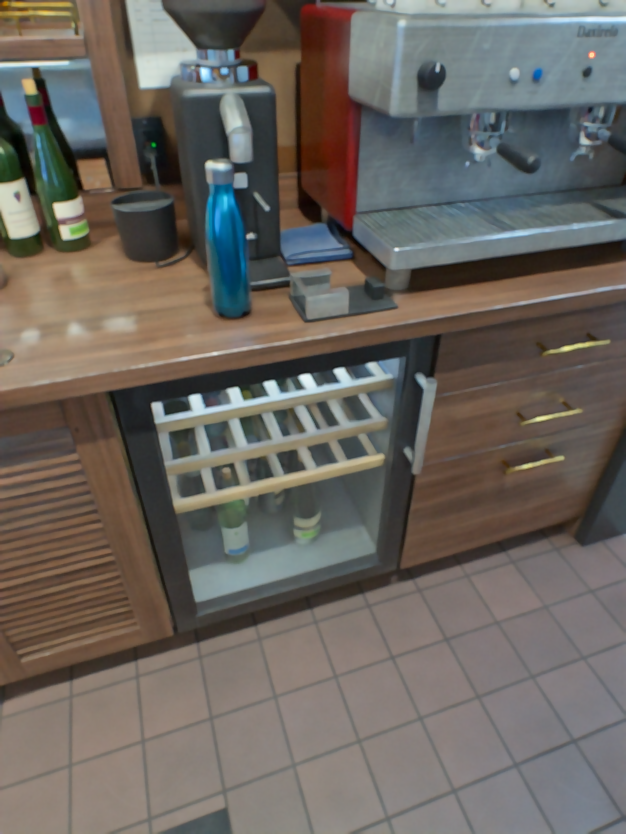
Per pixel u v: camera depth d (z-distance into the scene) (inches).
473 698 53.18
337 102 40.84
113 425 37.08
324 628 58.76
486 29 32.30
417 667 55.52
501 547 67.35
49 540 41.83
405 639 57.86
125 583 46.91
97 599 47.35
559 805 46.34
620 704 52.85
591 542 67.44
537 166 35.41
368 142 40.42
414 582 63.34
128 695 53.12
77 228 46.22
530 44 33.63
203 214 40.98
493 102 35.05
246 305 37.82
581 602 61.49
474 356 44.14
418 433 44.42
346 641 57.63
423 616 59.97
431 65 31.56
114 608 48.88
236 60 37.65
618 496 62.63
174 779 47.60
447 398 46.06
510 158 36.56
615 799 46.71
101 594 46.94
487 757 49.15
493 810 46.02
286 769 48.27
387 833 44.72
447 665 55.71
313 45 43.13
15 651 47.84
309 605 60.90
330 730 50.80
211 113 37.13
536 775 48.07
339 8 39.01
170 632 53.20
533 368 47.29
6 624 45.52
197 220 41.40
